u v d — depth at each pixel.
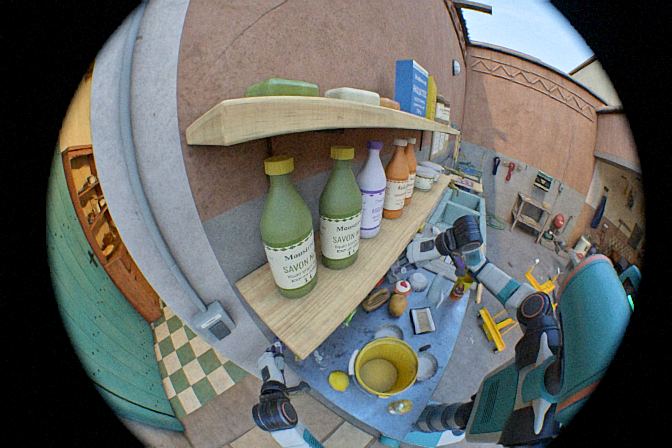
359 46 0.339
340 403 0.363
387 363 0.477
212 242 0.266
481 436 0.109
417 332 0.558
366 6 0.268
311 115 0.106
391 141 0.664
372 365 0.474
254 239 0.343
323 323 0.273
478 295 0.684
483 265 0.532
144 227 0.154
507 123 2.248
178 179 0.186
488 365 0.907
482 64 1.948
